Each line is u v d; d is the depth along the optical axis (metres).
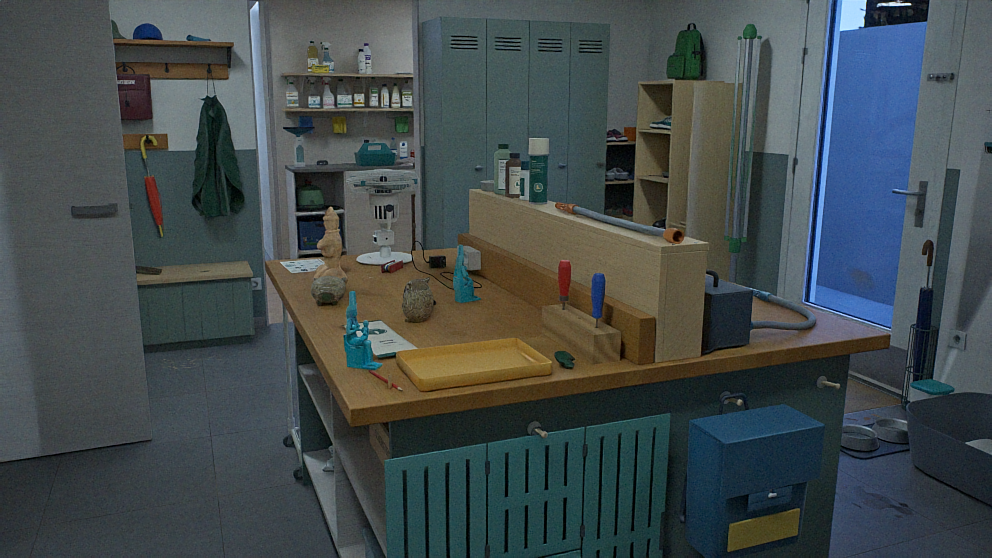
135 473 3.206
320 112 7.110
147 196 4.871
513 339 1.879
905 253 3.970
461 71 5.013
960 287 3.592
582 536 1.814
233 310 4.829
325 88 6.963
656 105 5.470
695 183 4.964
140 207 4.869
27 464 3.282
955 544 2.706
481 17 5.418
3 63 3.003
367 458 2.215
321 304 2.303
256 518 2.862
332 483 2.830
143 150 4.747
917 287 3.920
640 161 5.514
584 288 2.033
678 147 5.117
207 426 3.671
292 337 5.060
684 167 5.166
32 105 3.068
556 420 1.748
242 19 4.865
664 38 5.751
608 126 5.951
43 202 3.149
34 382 3.268
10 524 2.817
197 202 4.985
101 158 3.201
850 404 3.964
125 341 3.378
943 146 3.722
